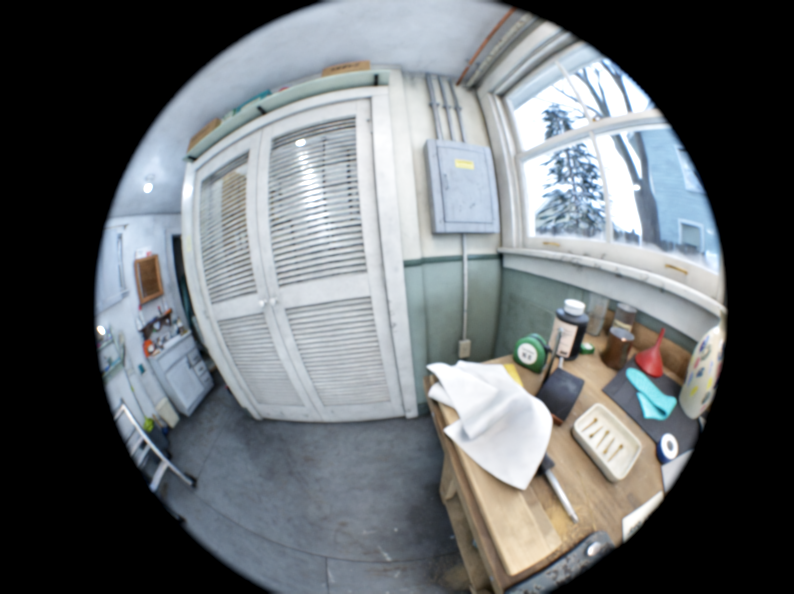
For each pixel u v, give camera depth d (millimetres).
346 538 329
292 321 836
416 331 954
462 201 745
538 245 694
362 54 255
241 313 753
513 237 801
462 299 1014
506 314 1006
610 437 101
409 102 579
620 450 71
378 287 849
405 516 489
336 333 893
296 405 1023
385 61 341
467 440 185
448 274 953
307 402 1013
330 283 804
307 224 706
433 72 452
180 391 627
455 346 1113
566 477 95
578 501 54
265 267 713
